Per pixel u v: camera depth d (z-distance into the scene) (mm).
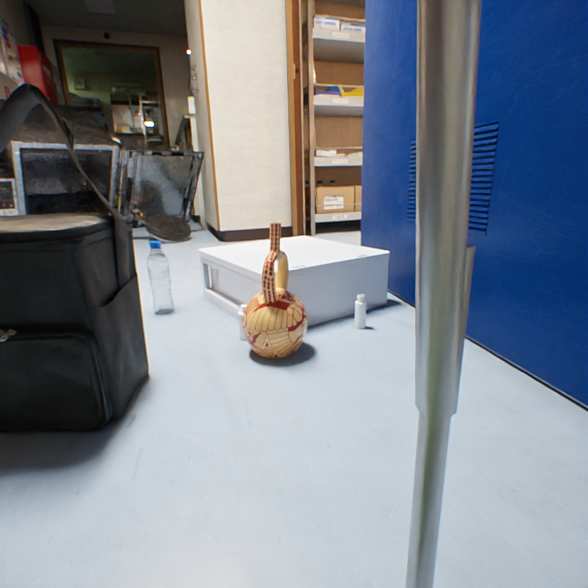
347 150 3052
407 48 1043
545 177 657
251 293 1043
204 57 2157
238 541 417
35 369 557
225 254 1175
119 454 557
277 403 673
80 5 3893
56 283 536
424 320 201
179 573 385
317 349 882
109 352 609
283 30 2252
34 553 410
